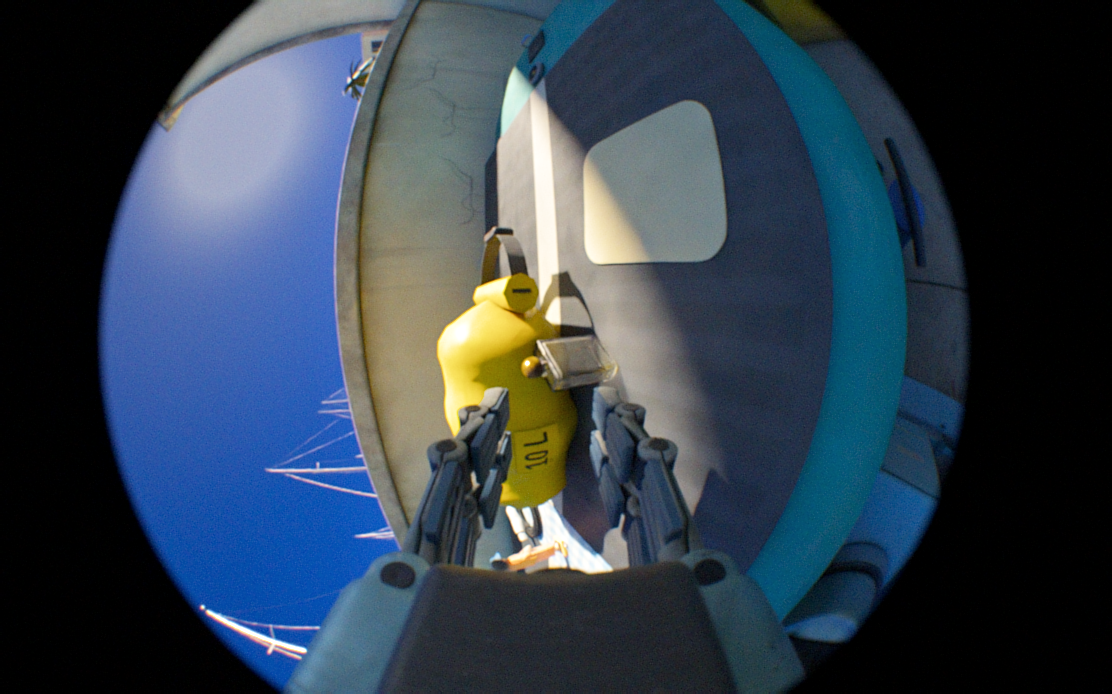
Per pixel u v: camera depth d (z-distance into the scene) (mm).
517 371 260
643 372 214
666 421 192
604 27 152
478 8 541
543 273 362
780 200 92
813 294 86
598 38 168
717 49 77
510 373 260
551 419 275
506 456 137
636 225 199
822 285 80
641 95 156
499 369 257
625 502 101
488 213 576
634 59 144
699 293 158
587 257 269
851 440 68
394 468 679
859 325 68
